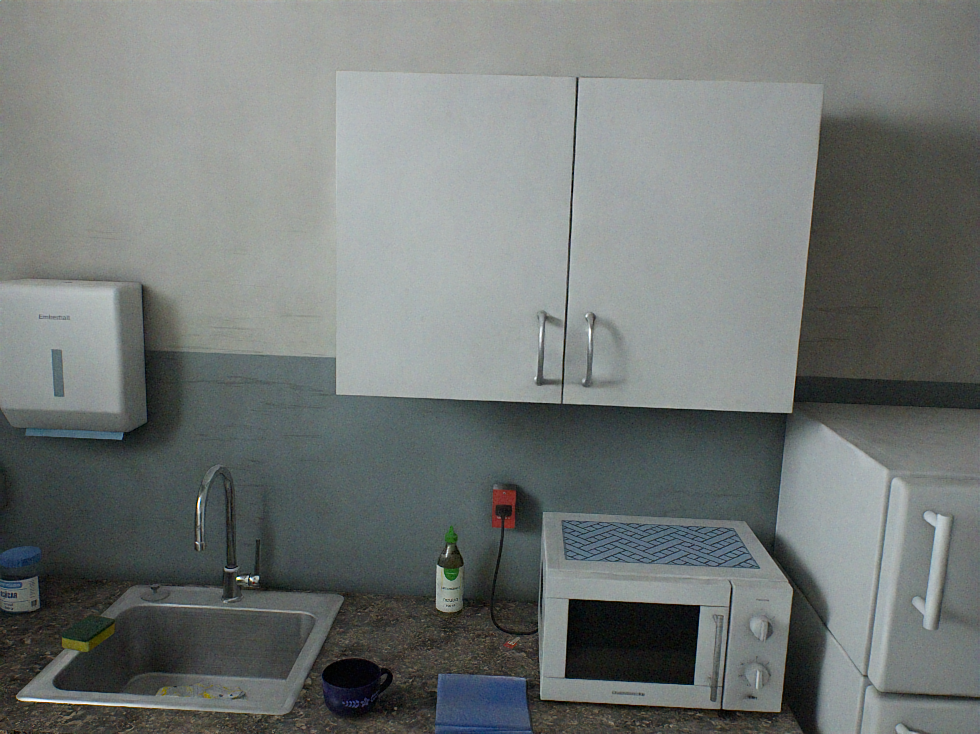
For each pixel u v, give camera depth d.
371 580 2.098
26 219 1.976
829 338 1.943
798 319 1.619
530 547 2.065
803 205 1.581
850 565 1.530
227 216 1.954
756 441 1.993
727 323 1.626
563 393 1.665
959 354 1.937
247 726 1.545
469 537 2.067
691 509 2.030
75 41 1.899
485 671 1.758
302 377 2.014
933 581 1.300
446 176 1.600
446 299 1.642
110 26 1.890
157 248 1.974
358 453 2.042
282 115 1.908
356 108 1.585
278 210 1.946
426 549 2.078
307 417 2.031
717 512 2.028
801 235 1.591
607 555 1.693
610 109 1.565
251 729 1.536
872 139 1.862
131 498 2.088
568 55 1.858
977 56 1.822
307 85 1.894
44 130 1.937
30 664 1.727
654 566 1.648
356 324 1.658
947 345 1.934
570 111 1.569
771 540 2.035
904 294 1.918
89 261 1.987
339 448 2.041
